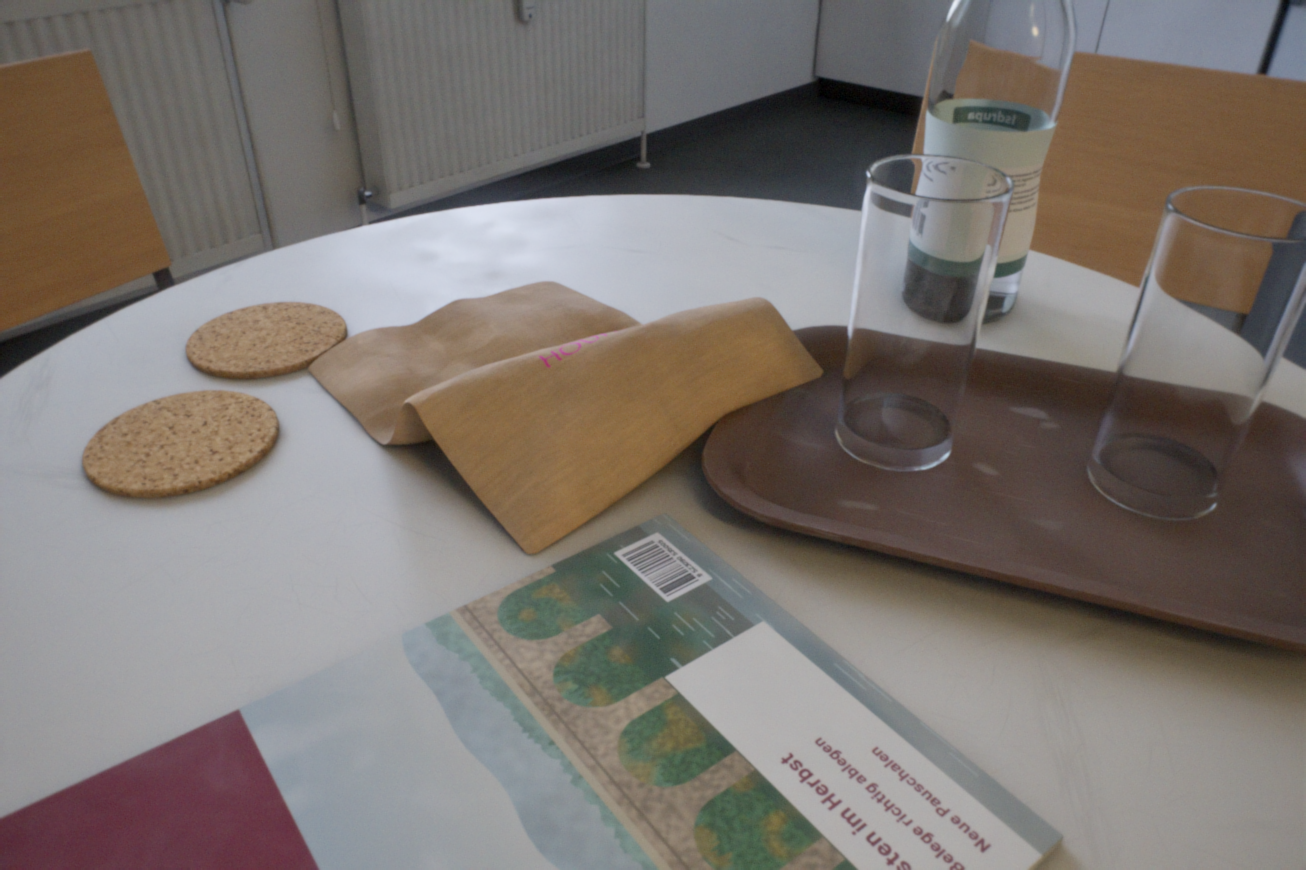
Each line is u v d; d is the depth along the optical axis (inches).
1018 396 21.11
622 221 30.21
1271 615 15.45
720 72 138.36
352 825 12.07
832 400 20.94
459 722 13.46
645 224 30.02
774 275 26.87
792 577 16.35
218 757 12.89
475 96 100.06
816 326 22.52
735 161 129.58
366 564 16.49
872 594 16.01
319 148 94.75
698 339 18.88
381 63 90.17
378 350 21.92
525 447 17.62
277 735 13.22
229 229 84.84
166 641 14.91
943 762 12.98
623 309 24.94
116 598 15.70
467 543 17.00
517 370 18.31
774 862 11.72
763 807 12.37
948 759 13.02
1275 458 19.18
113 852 11.69
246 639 14.97
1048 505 17.86
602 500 17.55
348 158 97.64
